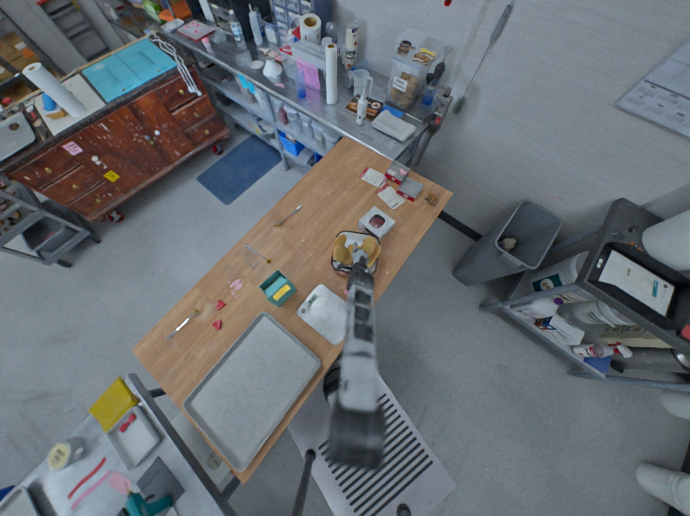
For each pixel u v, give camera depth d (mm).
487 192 1559
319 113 1319
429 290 1825
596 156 1033
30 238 1862
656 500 1291
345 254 917
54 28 2593
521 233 1547
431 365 1627
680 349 833
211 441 723
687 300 828
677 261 878
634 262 934
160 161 1979
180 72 1636
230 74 2080
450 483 907
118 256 2049
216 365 810
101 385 1657
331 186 1104
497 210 1607
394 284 1855
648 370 1550
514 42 946
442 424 1494
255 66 1514
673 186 923
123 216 2166
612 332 1367
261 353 838
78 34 2707
